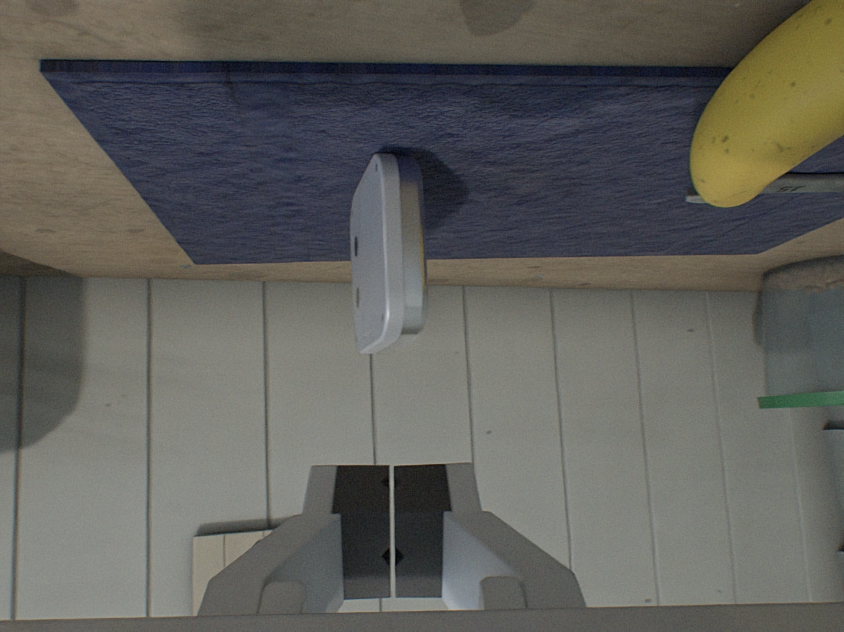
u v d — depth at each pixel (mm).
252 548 106
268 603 94
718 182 238
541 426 602
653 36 220
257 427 529
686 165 321
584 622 82
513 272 550
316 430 542
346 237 416
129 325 511
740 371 677
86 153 288
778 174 225
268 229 391
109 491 491
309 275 528
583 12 205
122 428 500
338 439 546
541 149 296
